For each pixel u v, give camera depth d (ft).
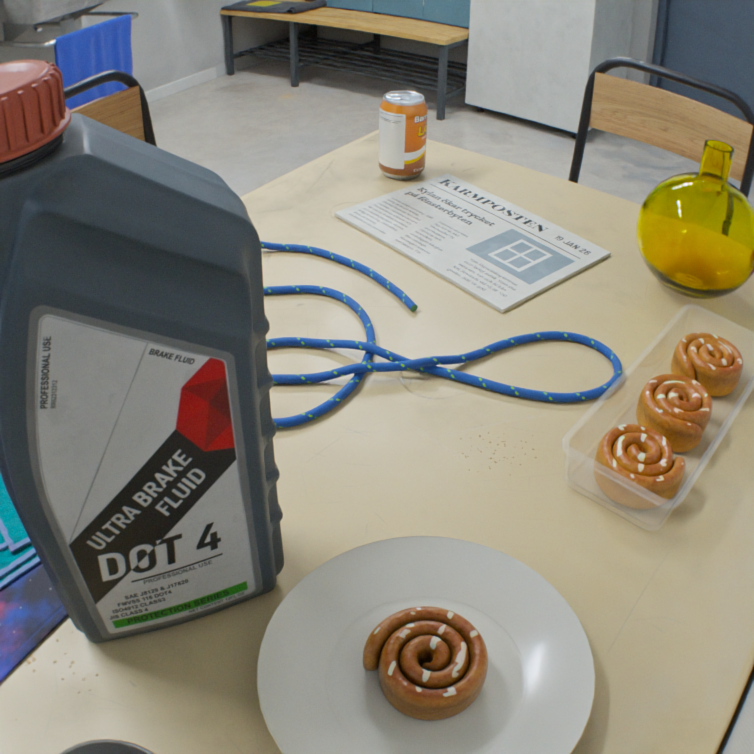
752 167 4.022
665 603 1.610
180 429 1.198
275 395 2.176
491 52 10.307
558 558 1.725
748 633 1.522
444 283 2.656
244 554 1.480
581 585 1.662
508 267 2.721
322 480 1.920
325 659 1.491
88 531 1.248
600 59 9.813
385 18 11.070
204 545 1.402
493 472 1.947
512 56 10.146
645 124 4.451
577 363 2.310
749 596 1.606
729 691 1.406
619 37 10.187
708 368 2.121
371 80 12.449
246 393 1.219
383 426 2.080
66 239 0.928
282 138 10.189
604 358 2.332
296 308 2.523
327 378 2.201
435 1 10.675
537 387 2.217
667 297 2.626
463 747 1.336
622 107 4.476
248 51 12.901
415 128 3.167
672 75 4.115
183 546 1.375
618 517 1.821
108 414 1.109
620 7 9.790
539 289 2.609
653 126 4.425
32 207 0.875
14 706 1.356
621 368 2.251
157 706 1.402
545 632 1.518
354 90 11.970
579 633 1.489
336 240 2.890
